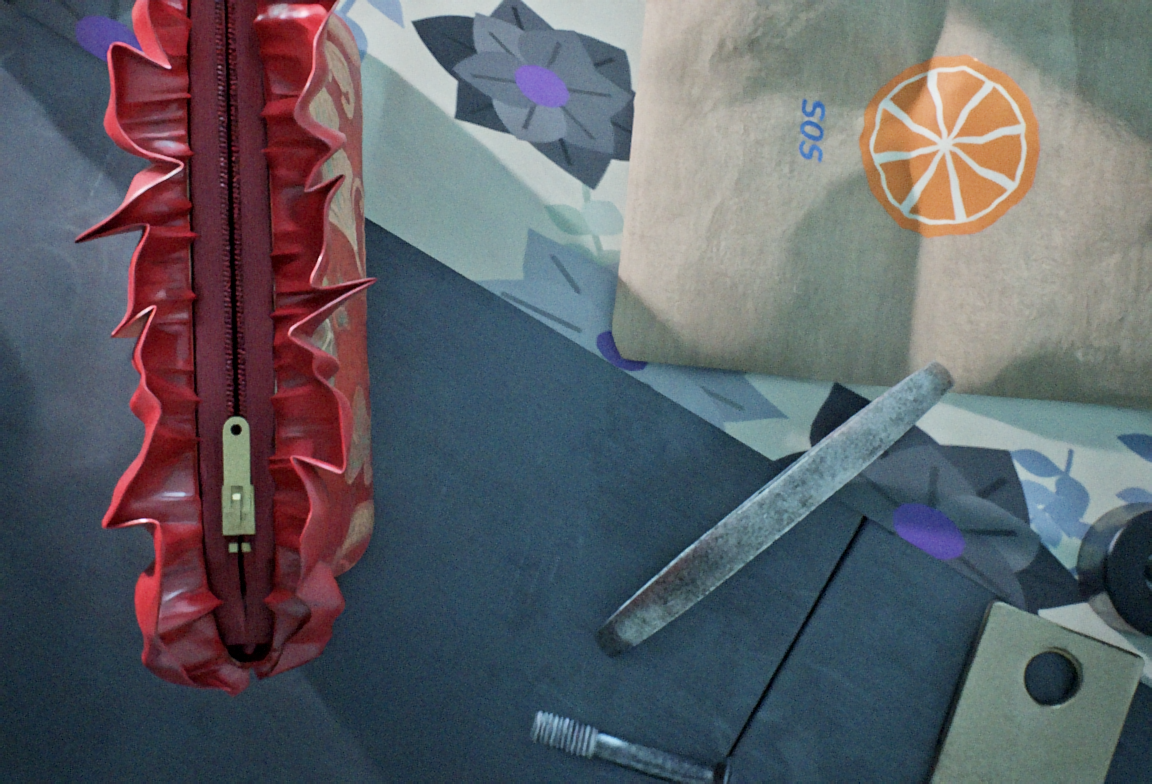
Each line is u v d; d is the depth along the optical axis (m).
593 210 0.822
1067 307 0.807
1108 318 0.806
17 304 0.821
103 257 0.822
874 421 0.766
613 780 0.809
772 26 0.815
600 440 0.817
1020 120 0.811
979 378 0.812
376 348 0.820
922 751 0.809
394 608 0.813
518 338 0.820
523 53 0.826
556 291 0.820
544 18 0.827
